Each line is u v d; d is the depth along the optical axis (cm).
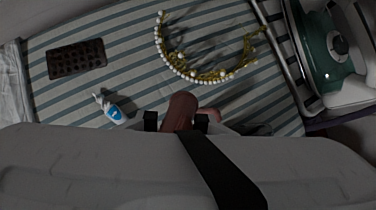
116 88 30.4
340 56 35.9
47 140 8.9
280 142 10.9
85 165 7.8
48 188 6.6
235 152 9.8
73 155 8.2
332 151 10.3
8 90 25.5
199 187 7.8
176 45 33.6
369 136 99.0
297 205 7.1
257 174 8.4
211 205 5.1
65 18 56.1
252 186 5.7
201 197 5.3
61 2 48.3
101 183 7.4
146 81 31.7
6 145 7.9
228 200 5.2
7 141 8.2
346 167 8.9
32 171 7.1
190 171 8.3
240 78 36.1
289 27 41.2
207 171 6.6
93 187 7.1
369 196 6.6
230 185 5.8
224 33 36.2
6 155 7.3
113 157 8.5
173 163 8.6
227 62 35.7
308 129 80.0
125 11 31.8
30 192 6.2
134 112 30.8
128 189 7.3
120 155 8.7
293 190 7.9
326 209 5.3
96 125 29.1
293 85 39.9
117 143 9.5
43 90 27.4
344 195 7.5
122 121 28.8
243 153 9.7
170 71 32.9
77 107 28.6
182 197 5.2
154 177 7.7
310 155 9.9
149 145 9.6
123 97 30.6
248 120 35.7
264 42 38.3
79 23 29.7
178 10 34.3
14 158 7.3
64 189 6.7
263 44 38.2
